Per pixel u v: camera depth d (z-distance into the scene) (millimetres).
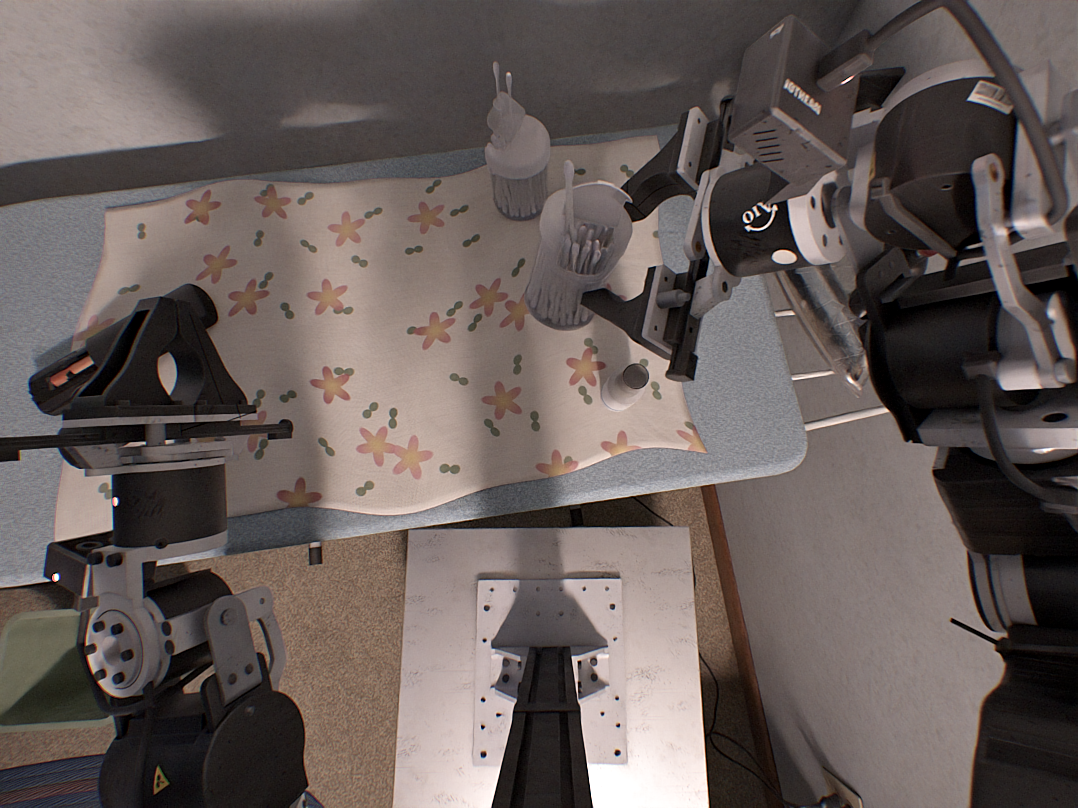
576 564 852
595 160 564
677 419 495
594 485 481
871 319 265
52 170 627
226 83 551
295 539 470
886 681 685
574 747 411
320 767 1194
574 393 501
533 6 519
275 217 546
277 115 598
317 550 1287
